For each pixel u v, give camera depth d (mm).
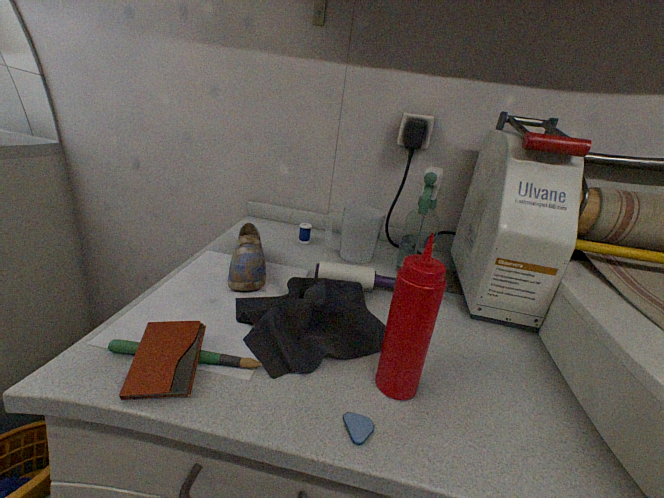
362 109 802
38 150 910
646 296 545
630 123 731
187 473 439
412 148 751
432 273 368
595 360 453
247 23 778
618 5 675
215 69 825
